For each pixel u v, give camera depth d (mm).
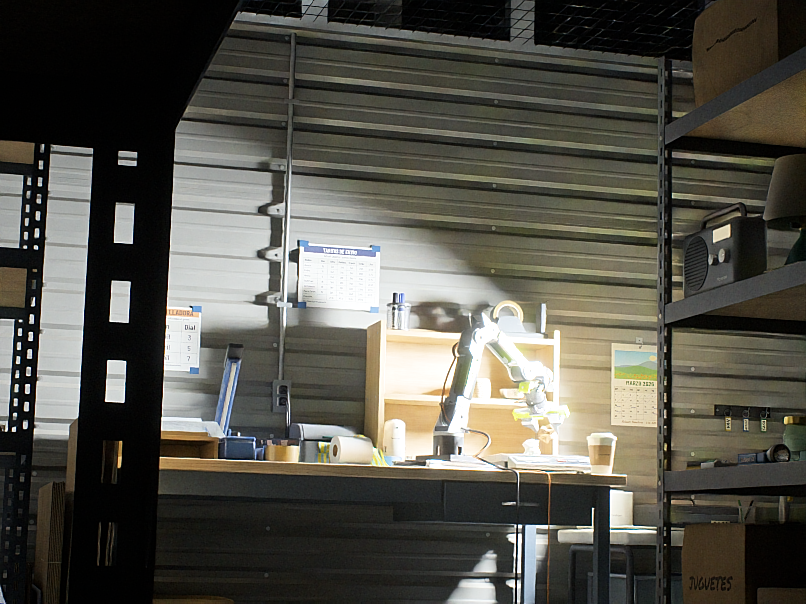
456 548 5441
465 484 4704
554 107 5772
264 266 5396
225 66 5455
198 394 5280
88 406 754
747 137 3774
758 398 5810
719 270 3492
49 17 680
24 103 763
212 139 5406
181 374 5275
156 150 777
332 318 5433
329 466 4579
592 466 4841
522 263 5640
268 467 4533
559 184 5722
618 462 5634
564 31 8431
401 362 5431
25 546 3426
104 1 657
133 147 774
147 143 776
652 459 5670
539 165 5705
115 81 774
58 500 4284
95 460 752
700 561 3471
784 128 3685
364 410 5421
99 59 739
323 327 5421
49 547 4264
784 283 3135
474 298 5576
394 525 5402
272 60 5499
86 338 758
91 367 757
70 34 702
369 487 4651
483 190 5639
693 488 3469
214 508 5245
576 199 5726
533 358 5557
